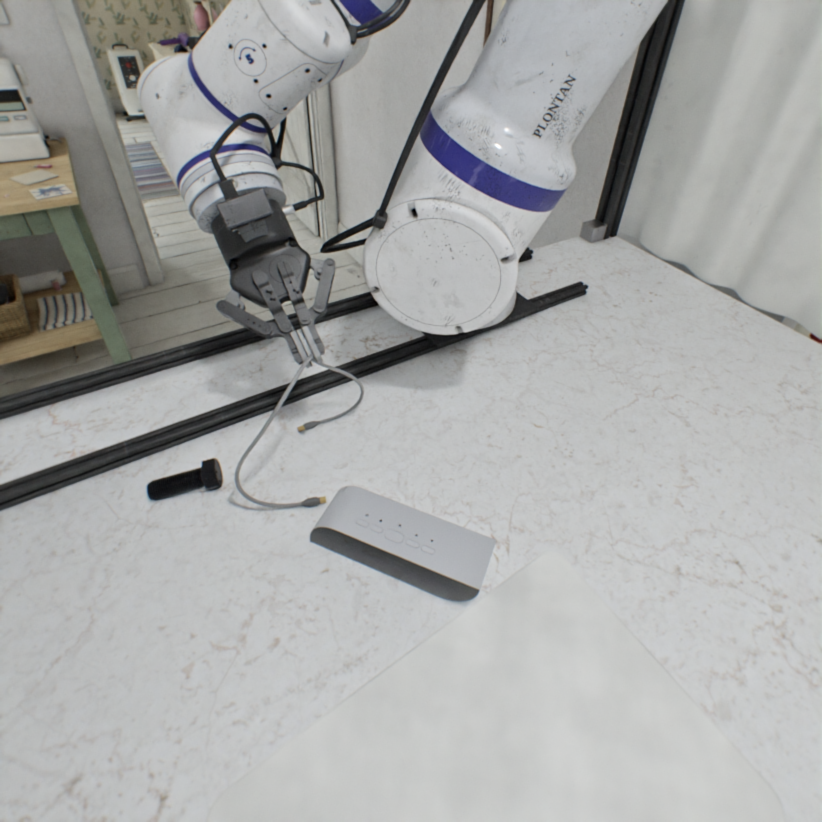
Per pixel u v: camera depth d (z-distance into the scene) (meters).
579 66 0.401
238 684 0.407
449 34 1.570
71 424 0.612
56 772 0.362
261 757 0.372
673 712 0.407
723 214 0.912
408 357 0.736
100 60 4.532
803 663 0.443
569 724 0.396
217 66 0.458
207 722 0.387
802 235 0.815
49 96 1.884
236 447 0.597
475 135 0.431
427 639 0.440
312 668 0.419
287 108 0.501
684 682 0.425
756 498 0.578
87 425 0.612
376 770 0.368
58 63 1.849
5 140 1.668
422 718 0.394
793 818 0.364
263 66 0.452
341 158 2.564
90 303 1.742
